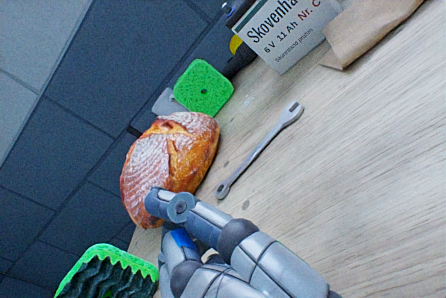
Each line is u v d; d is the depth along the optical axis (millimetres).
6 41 804
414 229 192
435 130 219
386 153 240
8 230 1318
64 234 1327
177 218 152
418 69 265
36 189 1154
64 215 1246
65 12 752
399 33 314
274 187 330
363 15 369
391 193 217
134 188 490
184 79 607
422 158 214
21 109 932
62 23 768
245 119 505
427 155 213
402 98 260
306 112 366
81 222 1272
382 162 238
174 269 136
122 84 864
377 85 294
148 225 512
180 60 813
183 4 726
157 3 727
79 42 795
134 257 408
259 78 564
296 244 259
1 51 822
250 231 135
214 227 141
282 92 451
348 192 247
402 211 204
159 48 794
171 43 784
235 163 440
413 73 267
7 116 951
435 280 169
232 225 137
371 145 256
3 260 1467
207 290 118
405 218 200
